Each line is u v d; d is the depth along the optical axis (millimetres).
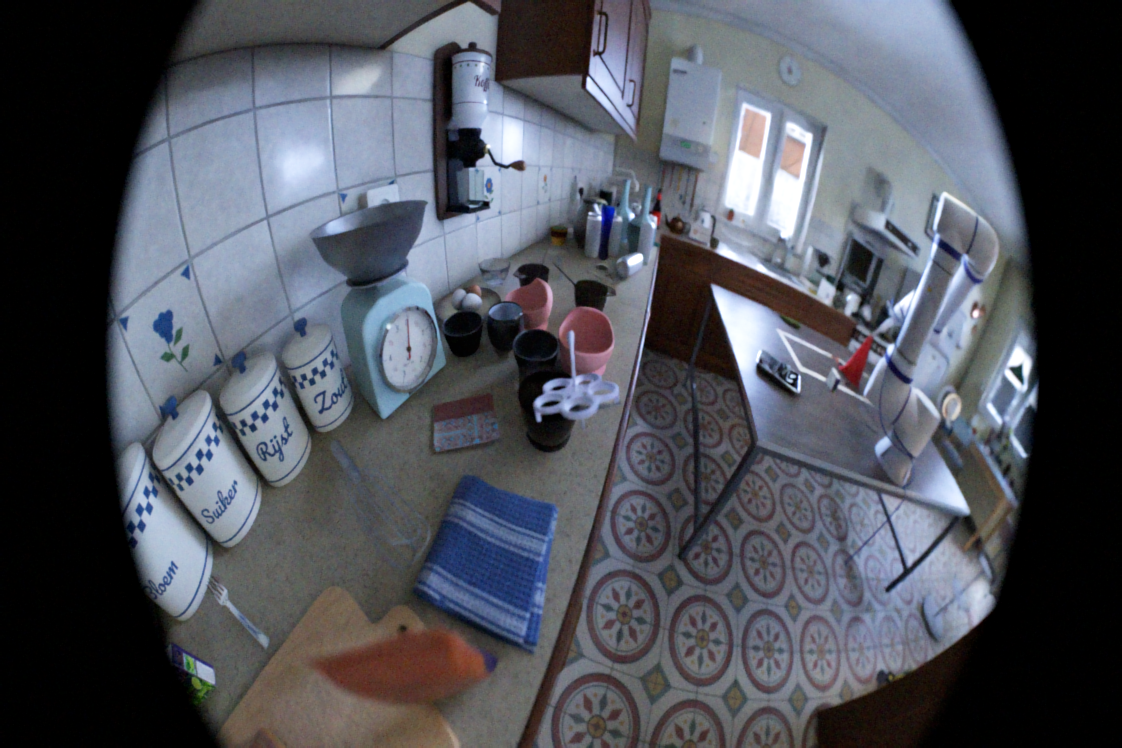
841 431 687
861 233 1462
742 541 1116
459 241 725
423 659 73
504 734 136
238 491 153
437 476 326
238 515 144
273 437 211
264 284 236
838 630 627
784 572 948
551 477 355
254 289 218
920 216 970
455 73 440
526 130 885
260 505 192
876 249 1413
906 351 446
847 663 485
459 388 460
